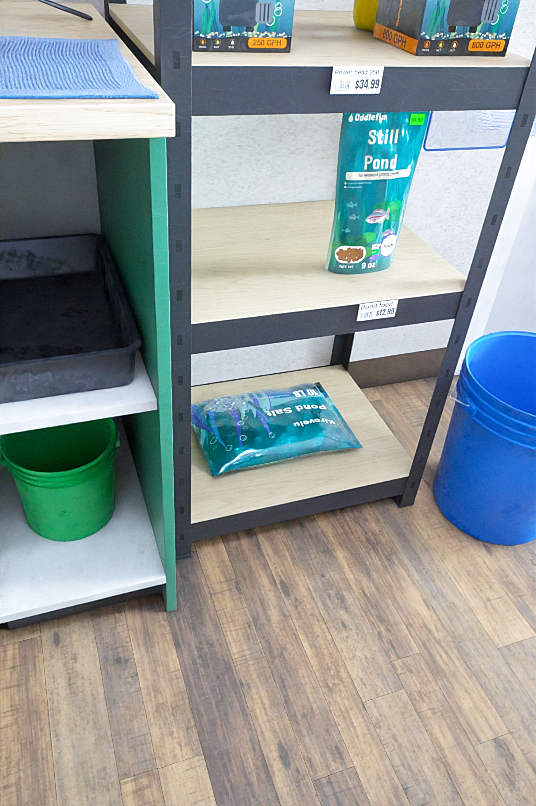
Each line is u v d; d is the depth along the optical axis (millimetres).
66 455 1267
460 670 1161
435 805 985
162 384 877
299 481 1358
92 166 1176
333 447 1410
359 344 1690
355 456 1431
